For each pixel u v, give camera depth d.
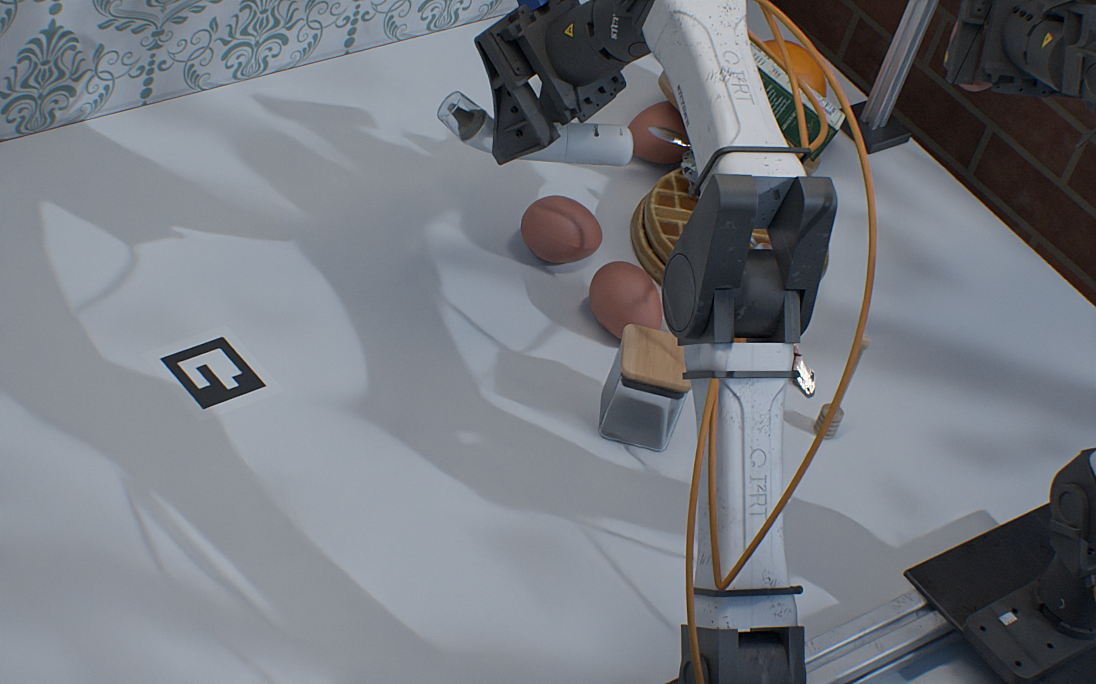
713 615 1.823
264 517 2.067
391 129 2.467
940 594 2.137
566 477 2.189
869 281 1.781
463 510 2.130
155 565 2.001
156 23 2.335
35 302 2.174
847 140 2.650
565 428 2.232
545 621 2.065
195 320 2.209
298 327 2.236
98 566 1.985
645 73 2.642
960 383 2.416
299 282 2.278
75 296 2.191
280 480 2.100
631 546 2.151
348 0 2.482
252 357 2.194
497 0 2.629
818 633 2.135
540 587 2.090
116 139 2.352
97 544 2.001
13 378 2.104
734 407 1.830
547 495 2.168
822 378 2.369
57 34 2.265
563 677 2.028
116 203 2.289
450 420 2.202
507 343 2.291
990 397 2.413
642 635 2.082
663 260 2.397
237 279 2.259
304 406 2.168
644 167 2.528
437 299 2.309
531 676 2.020
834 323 2.431
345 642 1.995
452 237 2.376
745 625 1.824
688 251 1.832
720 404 1.831
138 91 2.380
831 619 2.150
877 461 2.307
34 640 1.918
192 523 2.042
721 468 1.832
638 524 2.171
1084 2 2.021
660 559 2.149
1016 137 3.026
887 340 2.434
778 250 1.846
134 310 2.198
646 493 2.201
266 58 2.463
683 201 2.444
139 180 2.319
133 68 2.355
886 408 2.363
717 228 1.793
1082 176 2.971
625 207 2.475
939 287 2.513
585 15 2.027
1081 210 2.986
